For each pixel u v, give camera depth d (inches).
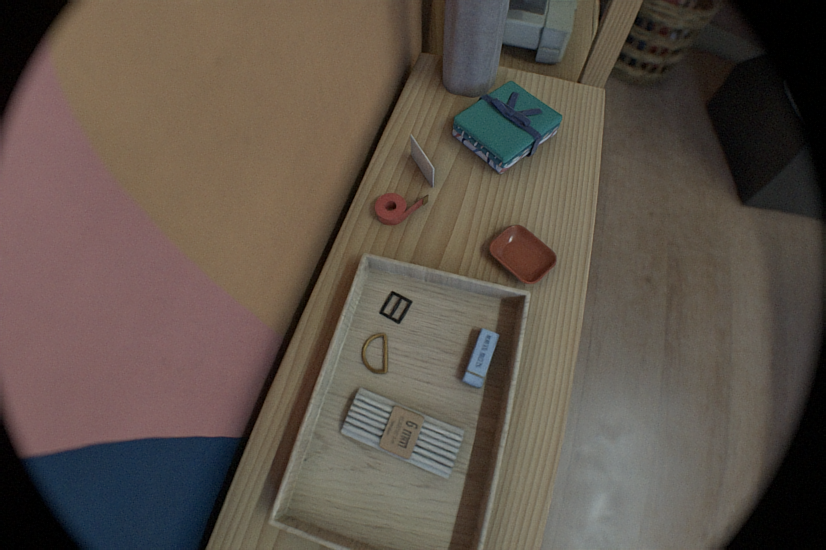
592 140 21.35
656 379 33.18
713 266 37.50
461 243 18.94
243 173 12.00
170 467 11.85
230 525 14.11
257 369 16.58
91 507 8.51
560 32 26.68
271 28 11.09
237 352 14.56
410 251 18.89
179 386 11.52
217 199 11.13
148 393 10.17
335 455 15.01
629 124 46.18
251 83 11.05
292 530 12.86
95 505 8.66
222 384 14.03
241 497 14.57
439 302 17.53
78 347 7.60
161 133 8.43
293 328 19.30
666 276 37.35
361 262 17.24
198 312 11.63
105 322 8.22
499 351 16.45
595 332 35.41
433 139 21.88
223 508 14.40
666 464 30.06
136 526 10.50
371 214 19.93
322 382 15.32
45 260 6.42
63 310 7.05
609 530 28.29
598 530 28.38
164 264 9.70
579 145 21.22
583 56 30.19
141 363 9.67
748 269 37.10
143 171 8.25
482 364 15.68
